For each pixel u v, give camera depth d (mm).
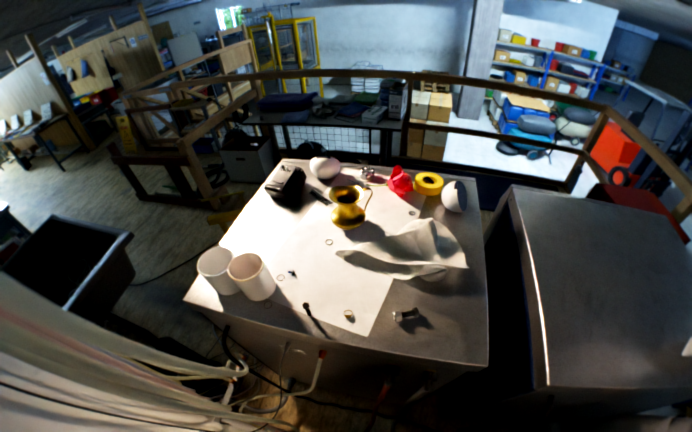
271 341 708
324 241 731
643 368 410
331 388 1258
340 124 1927
